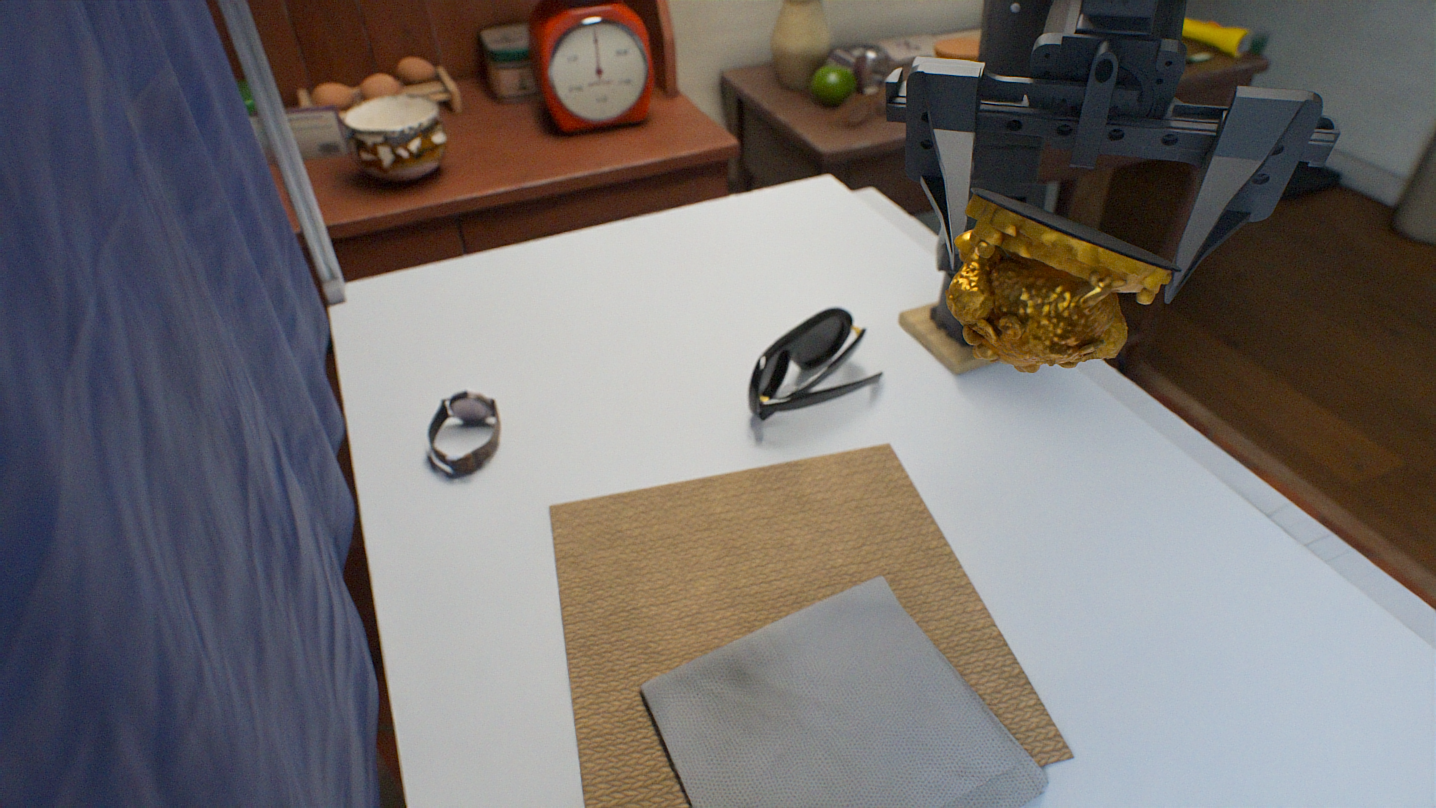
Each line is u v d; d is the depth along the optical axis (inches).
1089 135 13.67
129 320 11.43
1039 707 19.71
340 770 16.10
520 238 44.06
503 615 22.23
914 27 65.54
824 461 26.19
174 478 11.42
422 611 22.40
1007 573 22.82
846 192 40.31
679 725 19.34
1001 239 11.41
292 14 48.35
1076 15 14.07
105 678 7.59
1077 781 18.46
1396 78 103.68
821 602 21.73
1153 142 13.64
